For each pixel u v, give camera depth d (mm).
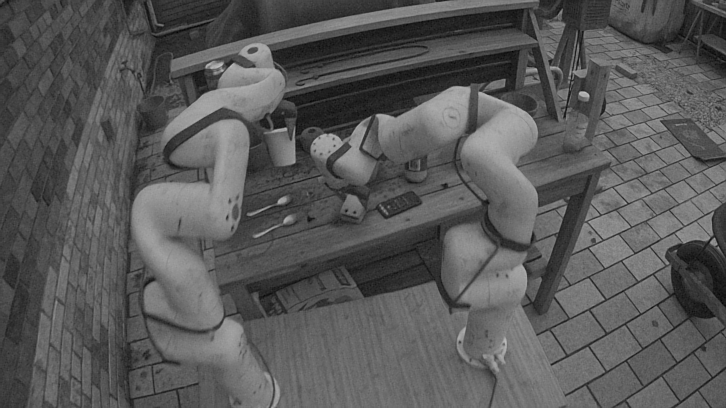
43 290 1320
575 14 2360
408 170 1282
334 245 1158
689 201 2430
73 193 1811
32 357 1111
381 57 1372
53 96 1747
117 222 2368
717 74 3709
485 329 929
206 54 1220
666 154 2774
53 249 1482
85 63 2273
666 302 1939
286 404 984
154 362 1879
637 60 3857
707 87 3498
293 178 1356
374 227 1196
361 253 1266
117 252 2235
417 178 1291
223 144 637
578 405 1636
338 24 1295
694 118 3107
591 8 2303
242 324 1150
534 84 1816
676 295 1923
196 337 774
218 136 639
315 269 1242
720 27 3754
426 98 1557
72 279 1584
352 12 2168
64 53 1944
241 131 671
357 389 1007
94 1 2587
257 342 1109
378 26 1306
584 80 2167
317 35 1260
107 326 1799
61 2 1956
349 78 1293
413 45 1410
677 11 3951
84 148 2082
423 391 994
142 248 620
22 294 1165
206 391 1007
